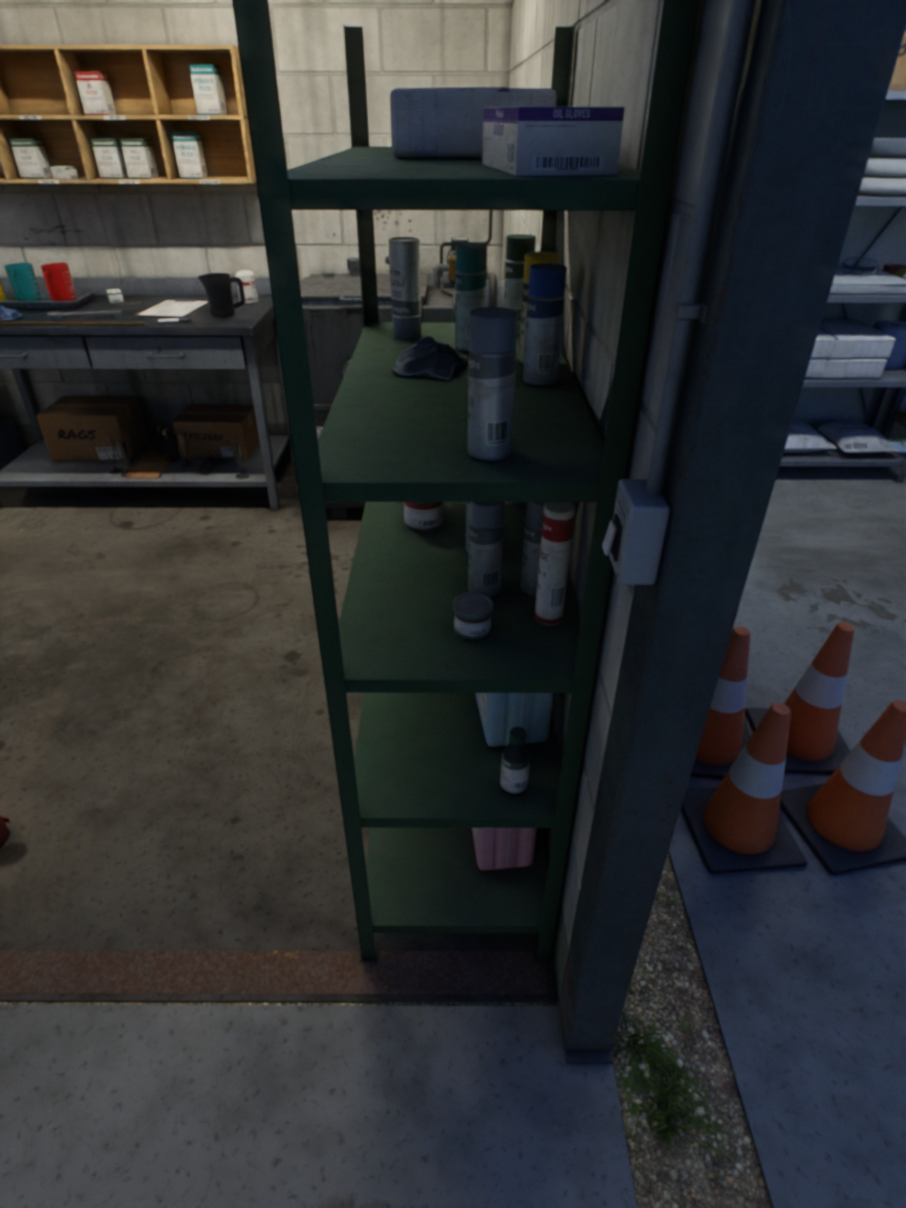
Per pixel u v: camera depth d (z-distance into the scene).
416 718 1.597
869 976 1.627
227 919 1.744
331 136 3.164
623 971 1.304
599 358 1.160
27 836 1.944
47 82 3.042
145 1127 1.387
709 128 0.602
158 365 3.110
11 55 2.990
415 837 1.780
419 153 1.070
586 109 0.766
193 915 1.753
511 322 0.919
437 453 1.045
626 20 0.981
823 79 0.544
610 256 1.078
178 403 3.863
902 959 1.660
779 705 1.712
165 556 3.170
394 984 1.614
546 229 1.584
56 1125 1.389
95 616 2.792
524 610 1.330
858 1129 1.382
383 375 1.355
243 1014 1.561
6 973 1.634
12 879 1.835
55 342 3.054
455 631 1.271
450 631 1.276
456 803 1.400
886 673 2.507
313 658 2.579
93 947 1.685
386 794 1.419
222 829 1.963
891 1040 1.515
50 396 3.842
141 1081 1.452
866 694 2.416
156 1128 1.385
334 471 0.992
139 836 1.944
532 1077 1.459
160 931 1.719
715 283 0.646
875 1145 1.361
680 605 0.829
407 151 1.067
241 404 3.866
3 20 2.932
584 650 1.126
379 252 3.431
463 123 1.045
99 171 3.112
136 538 3.304
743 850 1.872
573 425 1.139
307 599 2.891
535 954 1.670
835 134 0.564
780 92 0.548
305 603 2.868
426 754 1.507
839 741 2.211
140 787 2.085
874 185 3.070
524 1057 1.490
